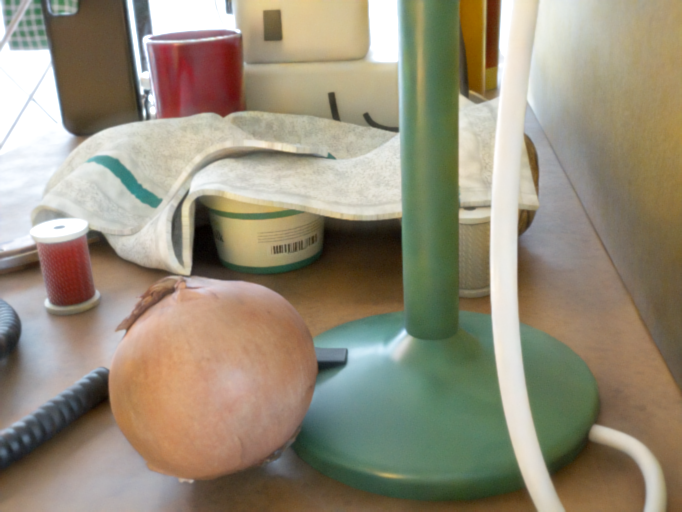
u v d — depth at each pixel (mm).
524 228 503
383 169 481
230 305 282
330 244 533
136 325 288
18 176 730
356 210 452
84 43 831
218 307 281
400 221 523
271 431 281
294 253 489
